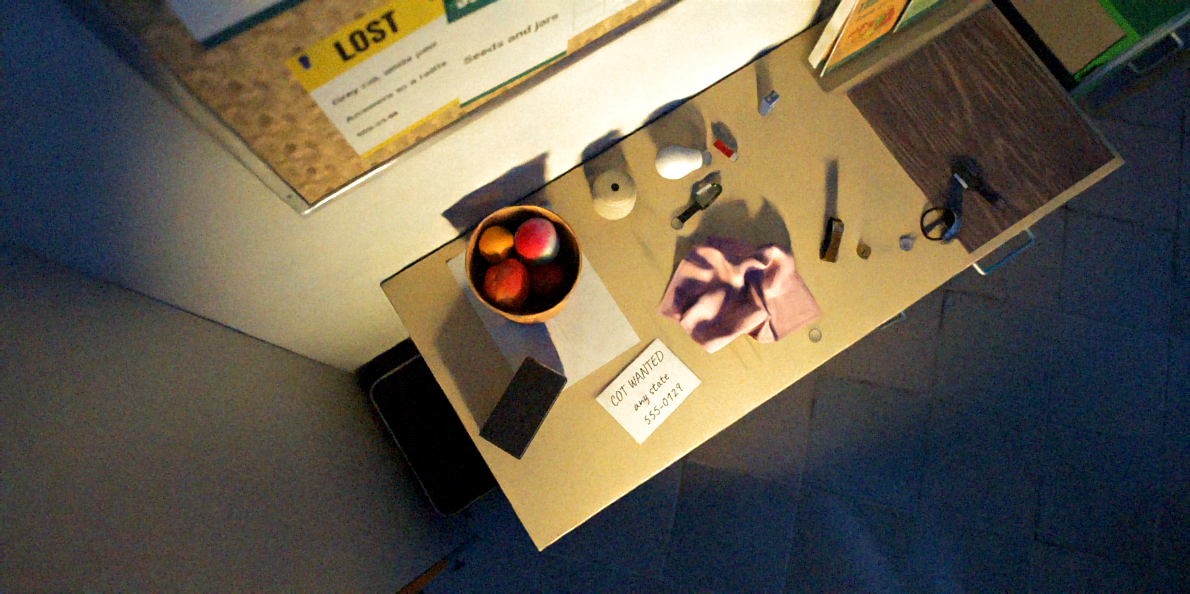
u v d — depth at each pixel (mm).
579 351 1212
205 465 737
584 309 1226
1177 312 2138
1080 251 2173
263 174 727
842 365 2099
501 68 815
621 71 1050
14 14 463
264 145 697
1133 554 2000
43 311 626
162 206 720
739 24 1146
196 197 739
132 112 591
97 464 572
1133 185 2216
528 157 1131
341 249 1038
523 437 1126
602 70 1012
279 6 556
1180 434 2066
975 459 2048
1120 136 2248
